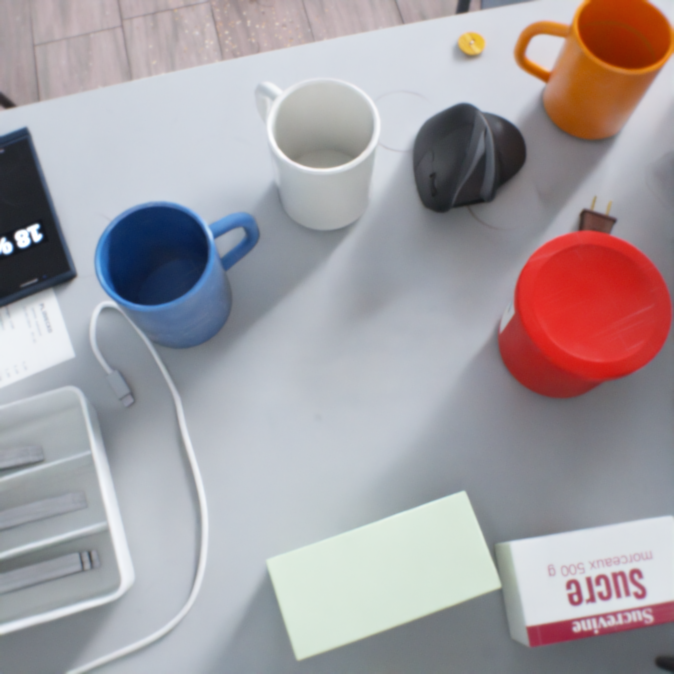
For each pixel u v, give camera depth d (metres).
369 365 0.523
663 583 0.427
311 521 0.489
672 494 0.493
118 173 0.574
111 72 1.469
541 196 0.566
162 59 1.478
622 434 0.506
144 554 0.482
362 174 0.491
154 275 0.540
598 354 0.434
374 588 0.411
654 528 0.438
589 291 0.447
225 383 0.520
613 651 0.461
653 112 0.591
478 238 0.555
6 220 0.551
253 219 0.485
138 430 0.509
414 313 0.536
